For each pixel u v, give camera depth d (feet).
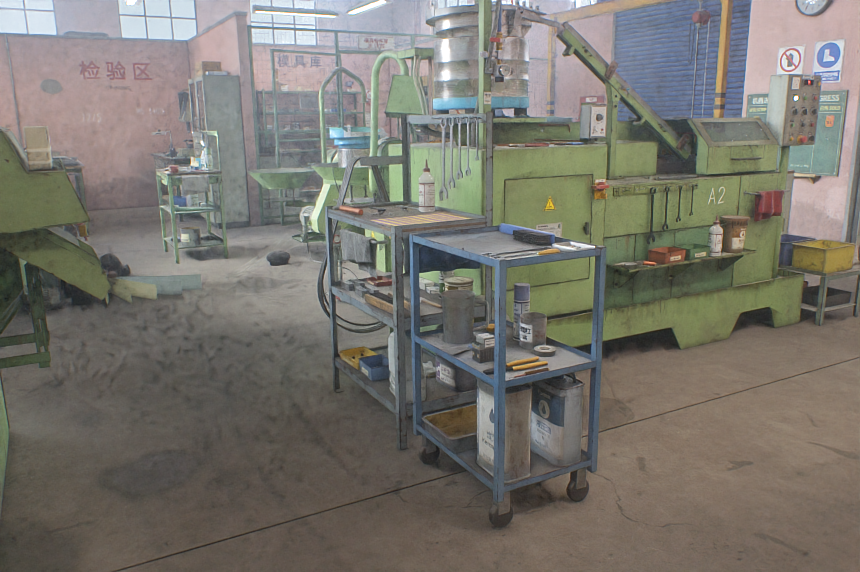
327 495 7.585
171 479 7.974
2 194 6.547
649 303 11.575
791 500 7.359
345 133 17.565
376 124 15.659
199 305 15.625
